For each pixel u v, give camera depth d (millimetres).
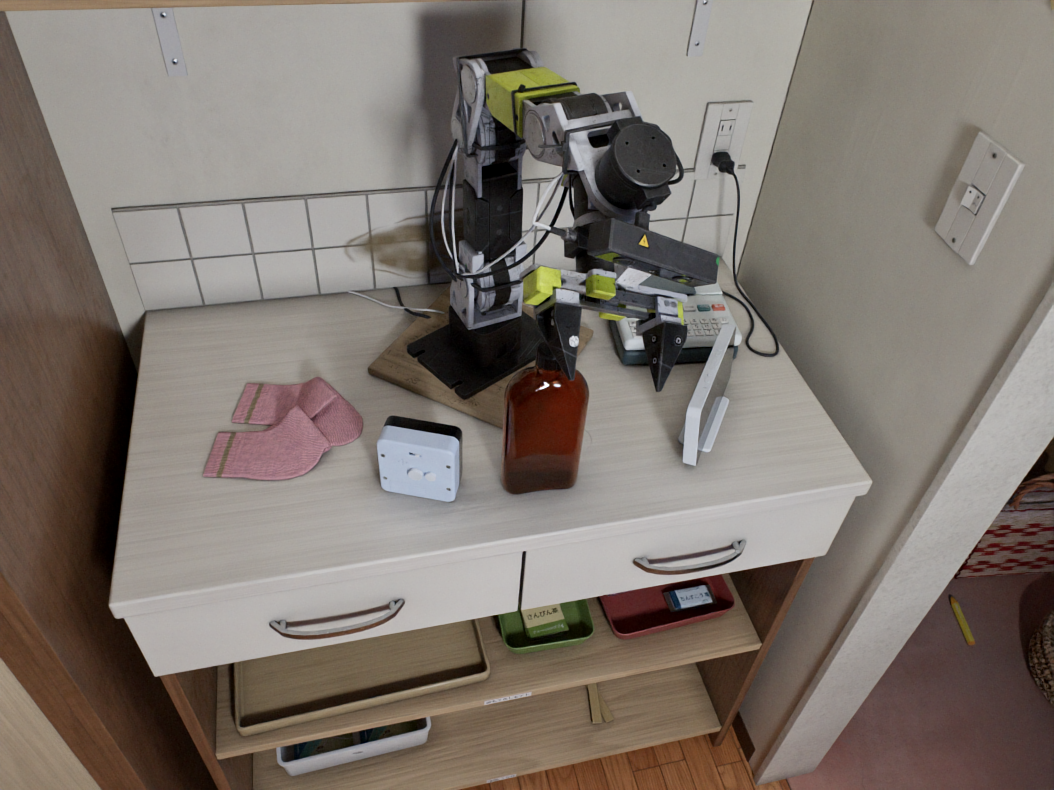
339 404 1097
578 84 1135
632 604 1431
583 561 1053
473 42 1061
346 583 965
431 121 1121
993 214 862
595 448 1074
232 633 980
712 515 1029
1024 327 851
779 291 1315
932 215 960
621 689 1657
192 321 1200
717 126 1221
